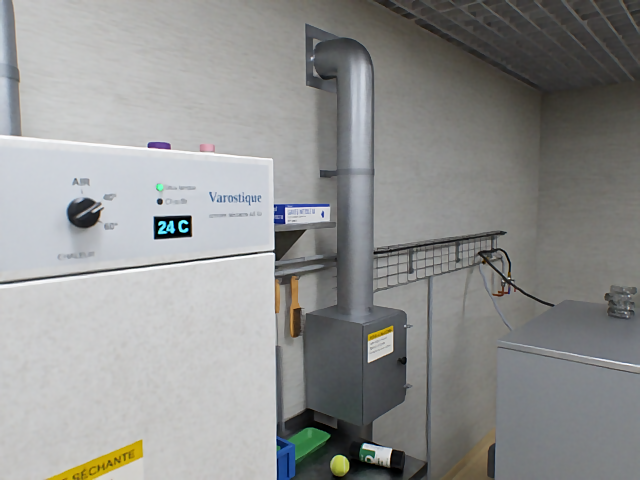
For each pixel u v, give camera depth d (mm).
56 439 658
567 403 1563
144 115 1460
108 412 711
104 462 710
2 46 984
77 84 1310
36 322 631
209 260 839
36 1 1227
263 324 940
